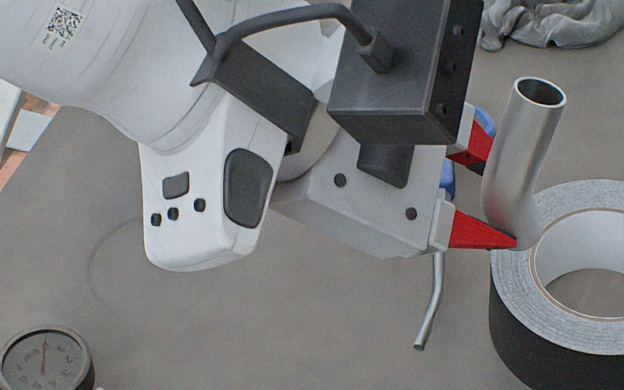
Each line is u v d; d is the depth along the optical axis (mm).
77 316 976
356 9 691
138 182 1046
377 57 661
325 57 714
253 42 703
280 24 642
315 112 733
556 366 898
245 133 705
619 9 1113
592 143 1050
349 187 757
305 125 721
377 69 669
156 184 737
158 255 734
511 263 923
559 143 1051
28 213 1033
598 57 1101
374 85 672
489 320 951
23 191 1045
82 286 992
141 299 983
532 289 910
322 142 740
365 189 762
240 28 648
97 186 1045
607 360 882
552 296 970
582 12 1113
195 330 966
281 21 640
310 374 941
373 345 952
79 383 918
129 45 678
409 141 687
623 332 887
